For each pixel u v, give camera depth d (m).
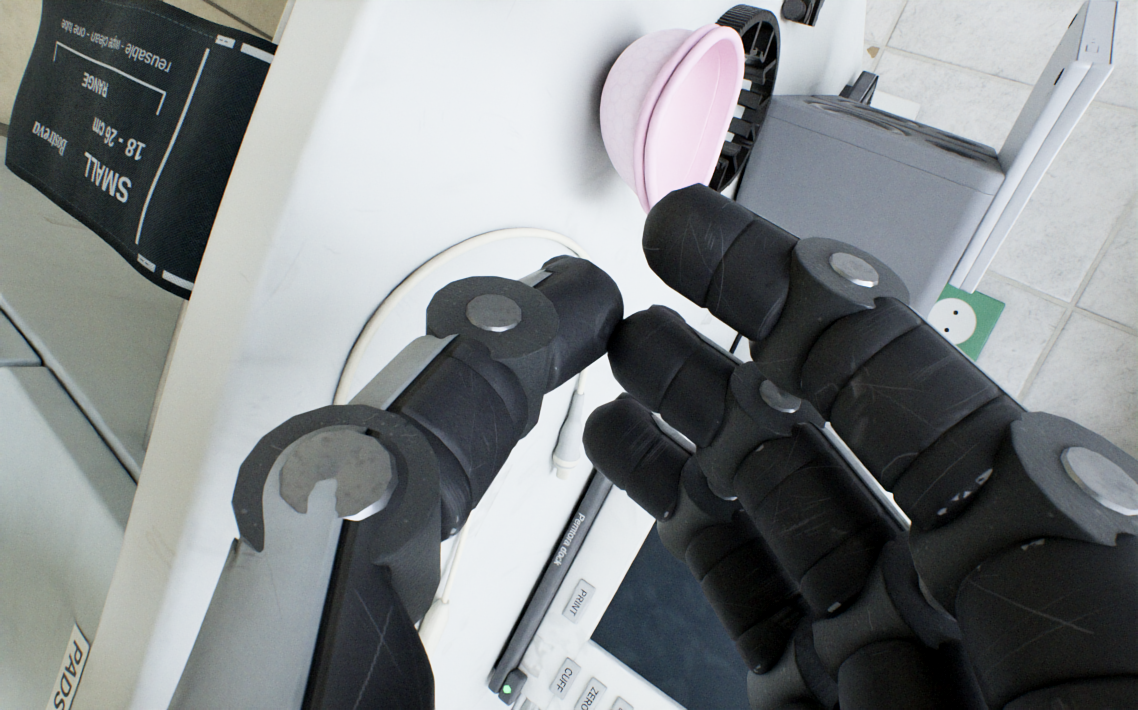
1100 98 0.515
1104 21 0.283
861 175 0.323
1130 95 0.505
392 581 0.053
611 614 0.412
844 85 0.524
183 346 0.137
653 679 0.397
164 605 0.140
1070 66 0.245
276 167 0.123
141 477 0.146
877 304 0.062
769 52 0.293
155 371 0.284
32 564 0.212
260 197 0.125
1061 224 0.526
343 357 0.156
